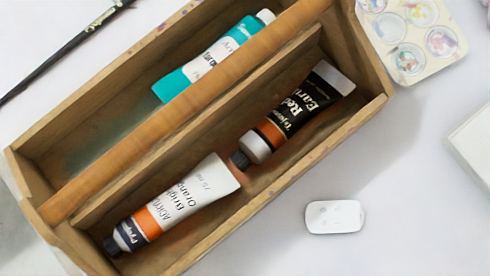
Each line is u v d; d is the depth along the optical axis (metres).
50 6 0.787
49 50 0.778
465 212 0.748
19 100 0.768
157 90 0.740
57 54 0.768
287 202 0.750
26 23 0.783
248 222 0.746
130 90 0.762
